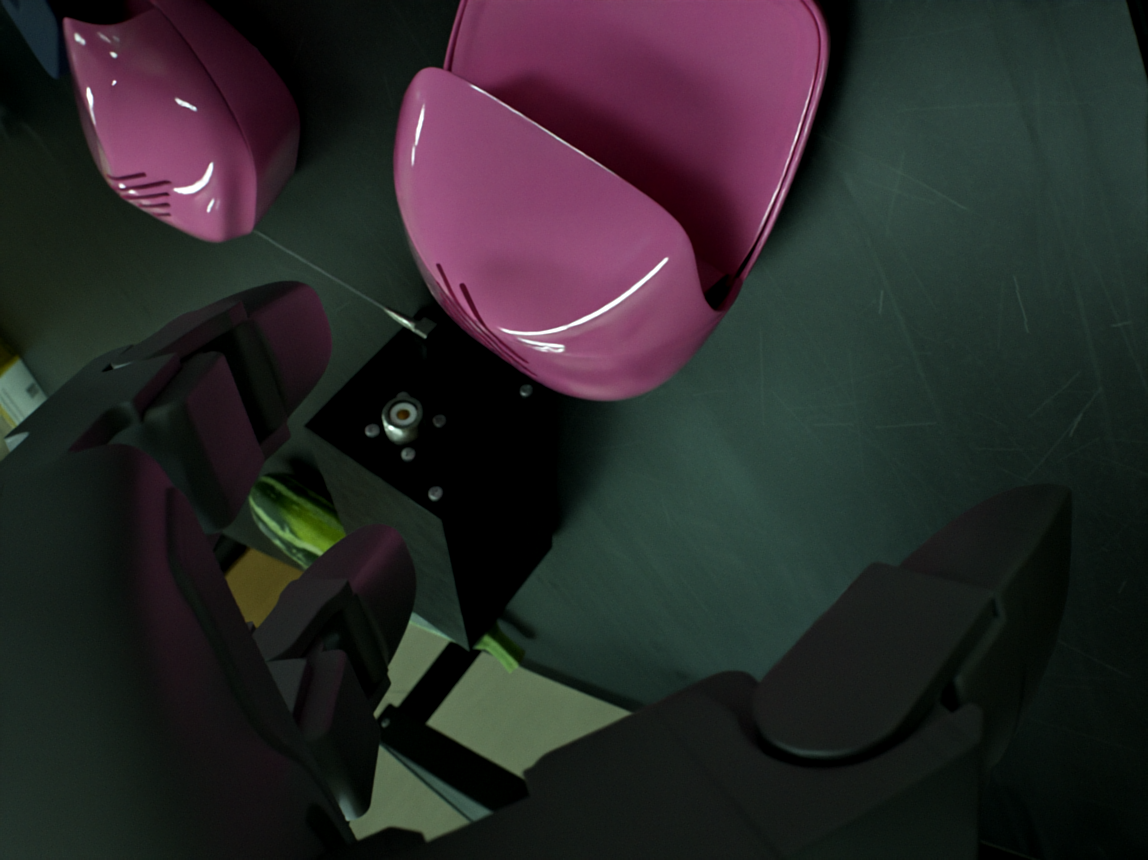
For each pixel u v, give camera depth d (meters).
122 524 0.081
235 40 0.307
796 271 0.242
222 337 0.155
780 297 0.254
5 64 0.480
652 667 0.550
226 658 0.082
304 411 0.593
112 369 0.140
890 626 0.087
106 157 0.313
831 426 0.281
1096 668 0.284
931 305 0.222
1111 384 0.203
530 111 0.231
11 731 0.060
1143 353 0.191
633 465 0.377
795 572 0.361
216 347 0.156
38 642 0.067
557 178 0.200
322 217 0.381
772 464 0.316
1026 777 0.370
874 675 0.081
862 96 0.190
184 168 0.307
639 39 0.200
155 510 0.088
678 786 0.075
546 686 1.809
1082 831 0.375
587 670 0.637
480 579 0.412
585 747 0.082
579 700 1.736
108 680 0.065
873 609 0.090
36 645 0.066
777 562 0.364
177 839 0.057
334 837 0.089
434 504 0.341
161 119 0.296
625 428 0.359
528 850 0.073
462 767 0.797
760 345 0.274
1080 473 0.229
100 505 0.083
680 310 0.212
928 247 0.210
